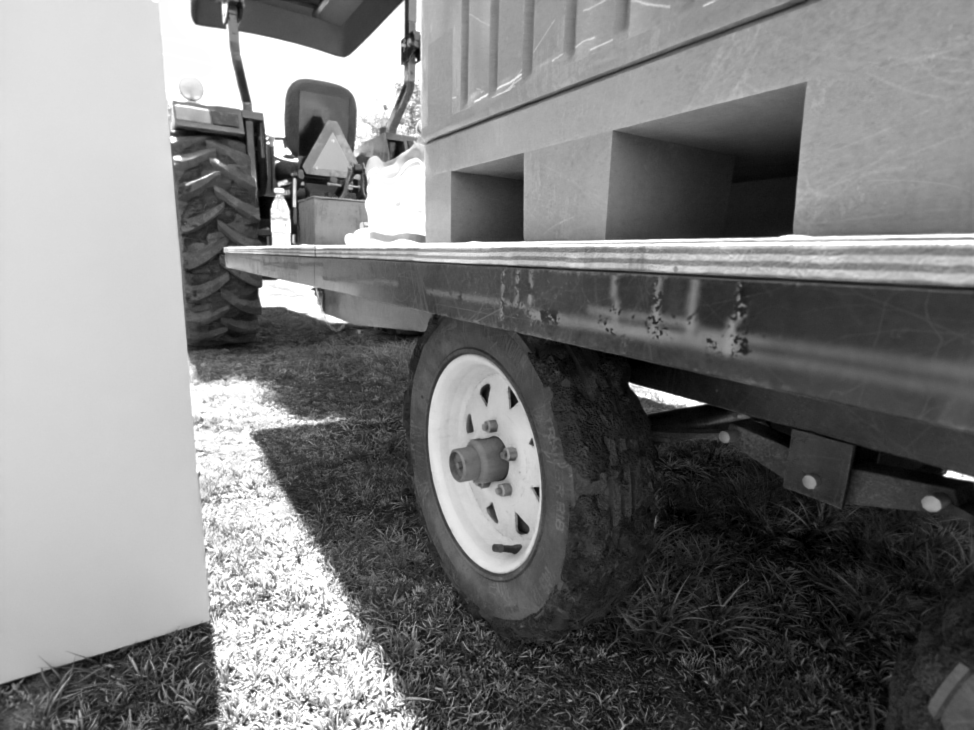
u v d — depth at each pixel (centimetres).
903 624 87.0
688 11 56.9
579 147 73.6
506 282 43.2
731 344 26.9
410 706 69.4
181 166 271.3
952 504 47.0
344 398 217.0
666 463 155.6
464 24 94.6
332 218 260.4
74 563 71.0
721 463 154.8
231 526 111.6
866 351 21.9
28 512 67.3
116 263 67.4
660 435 73.7
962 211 40.7
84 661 74.2
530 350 67.3
